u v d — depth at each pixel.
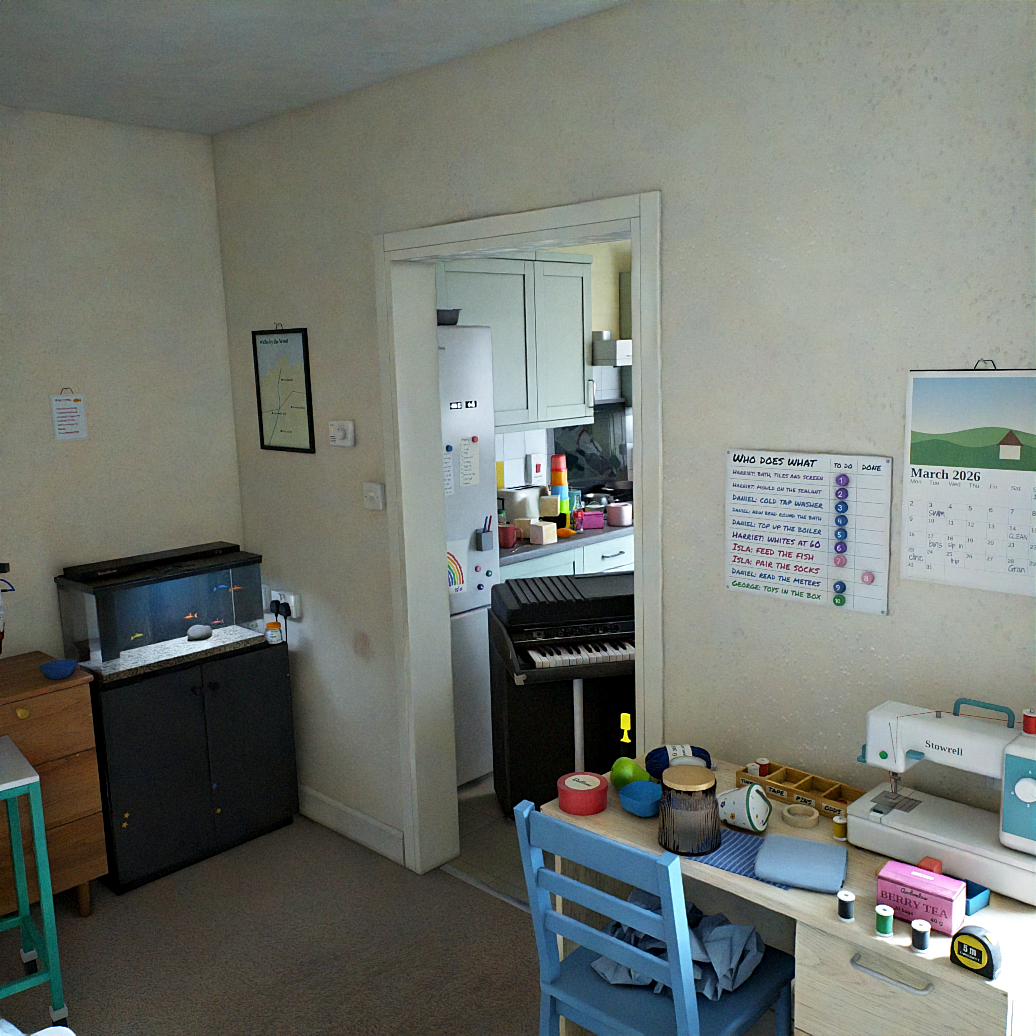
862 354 2.132
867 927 1.787
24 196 3.288
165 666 3.409
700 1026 1.981
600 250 5.349
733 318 2.331
